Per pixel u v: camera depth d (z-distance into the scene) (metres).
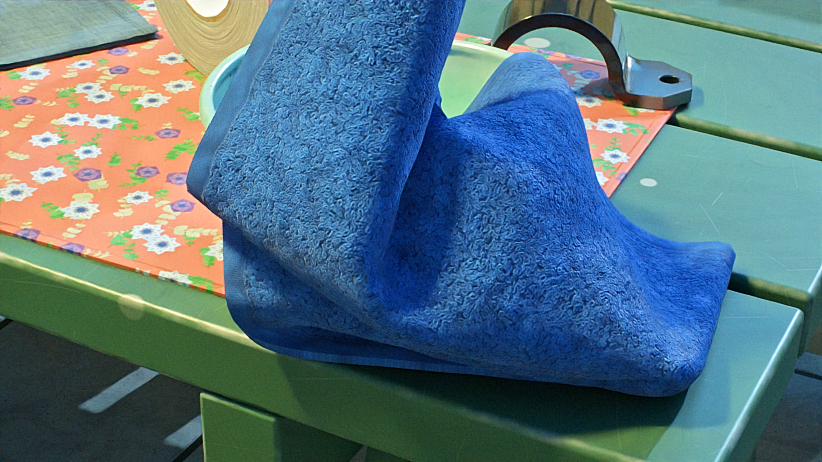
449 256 0.535
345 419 0.592
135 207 0.687
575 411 0.561
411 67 0.528
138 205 0.688
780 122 0.793
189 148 0.741
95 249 0.652
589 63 0.850
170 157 0.732
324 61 0.534
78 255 0.651
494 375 0.578
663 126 0.784
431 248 0.539
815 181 0.734
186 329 0.612
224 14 0.785
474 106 0.674
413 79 0.529
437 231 0.539
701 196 0.716
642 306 0.556
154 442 1.694
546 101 0.589
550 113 0.581
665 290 0.615
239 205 0.550
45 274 0.640
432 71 0.535
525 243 0.539
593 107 0.798
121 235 0.664
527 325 0.535
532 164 0.551
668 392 0.560
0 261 0.650
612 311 0.546
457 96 0.696
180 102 0.789
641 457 0.537
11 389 1.772
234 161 0.552
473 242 0.535
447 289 0.533
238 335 0.601
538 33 0.892
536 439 0.551
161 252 0.652
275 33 0.548
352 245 0.519
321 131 0.529
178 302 0.620
